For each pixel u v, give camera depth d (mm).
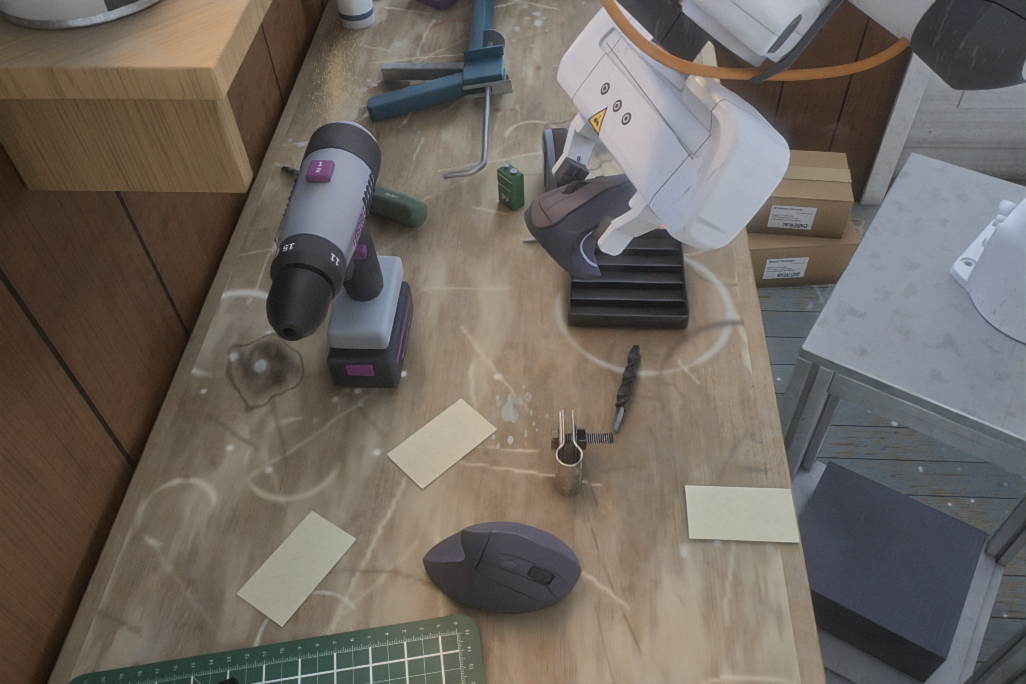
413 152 1008
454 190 959
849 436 1794
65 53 447
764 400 753
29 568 611
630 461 716
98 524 700
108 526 715
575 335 810
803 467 1572
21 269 594
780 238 2006
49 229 625
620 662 606
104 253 699
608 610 631
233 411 764
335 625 630
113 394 718
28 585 610
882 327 898
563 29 1182
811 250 1997
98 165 575
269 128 1070
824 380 897
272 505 699
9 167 579
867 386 872
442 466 717
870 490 1424
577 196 542
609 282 838
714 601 633
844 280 945
